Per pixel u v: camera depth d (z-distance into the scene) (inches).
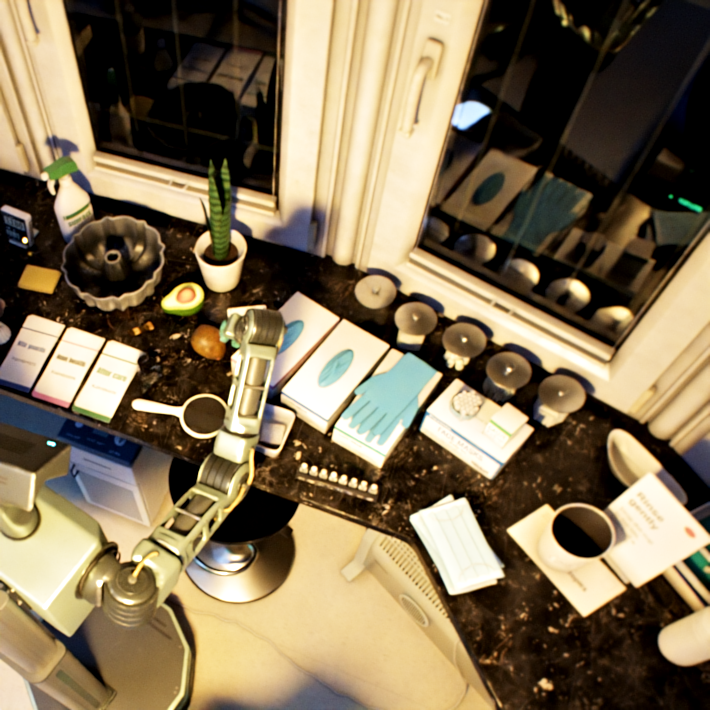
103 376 77.59
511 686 61.44
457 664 96.40
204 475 62.55
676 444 66.86
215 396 74.72
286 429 72.68
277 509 88.36
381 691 100.56
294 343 73.23
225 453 62.35
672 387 63.24
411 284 74.08
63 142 80.78
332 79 61.62
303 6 56.51
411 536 67.26
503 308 68.54
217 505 60.72
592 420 69.33
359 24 57.19
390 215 69.04
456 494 68.23
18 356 79.86
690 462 65.13
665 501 56.58
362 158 66.68
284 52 61.61
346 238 75.77
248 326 58.66
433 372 69.78
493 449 65.72
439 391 72.37
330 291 78.28
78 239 81.01
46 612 55.10
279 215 77.28
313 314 74.23
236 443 61.57
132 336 79.03
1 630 58.07
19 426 123.30
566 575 64.21
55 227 86.25
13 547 56.15
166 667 95.09
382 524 68.01
